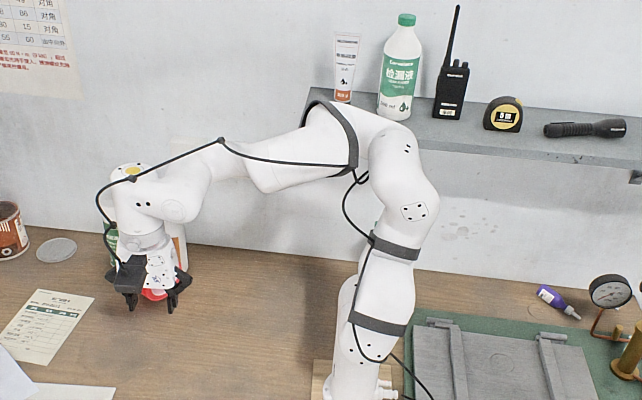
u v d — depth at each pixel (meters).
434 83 1.313
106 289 1.494
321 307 1.482
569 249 1.533
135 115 1.443
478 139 1.182
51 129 1.493
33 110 1.467
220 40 1.310
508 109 1.180
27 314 1.413
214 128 1.440
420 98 1.324
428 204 0.898
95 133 1.486
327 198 1.523
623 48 1.228
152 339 1.372
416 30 1.251
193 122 1.437
